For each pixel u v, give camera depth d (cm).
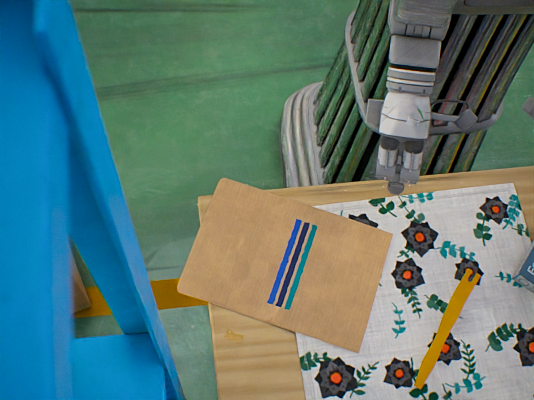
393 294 93.7
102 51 211.0
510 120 210.2
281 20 219.6
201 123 203.0
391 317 92.3
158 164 197.0
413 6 71.6
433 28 82.2
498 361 90.8
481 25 109.9
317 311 92.1
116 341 65.3
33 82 20.5
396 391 88.6
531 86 215.9
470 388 89.2
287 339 90.6
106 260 46.4
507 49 116.6
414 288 94.1
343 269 94.6
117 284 51.5
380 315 92.4
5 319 17.6
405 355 90.5
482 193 100.6
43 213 18.9
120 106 203.7
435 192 100.2
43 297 18.0
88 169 26.8
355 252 95.7
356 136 145.8
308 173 176.4
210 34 215.8
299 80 211.0
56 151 20.9
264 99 207.5
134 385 63.8
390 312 92.6
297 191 99.1
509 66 121.9
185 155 198.6
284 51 214.9
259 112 205.7
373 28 127.8
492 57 118.2
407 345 91.1
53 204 19.7
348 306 92.5
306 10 221.8
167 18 217.3
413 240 96.9
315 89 181.5
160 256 186.3
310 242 95.9
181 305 181.3
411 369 89.8
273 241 95.7
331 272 94.3
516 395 89.2
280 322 91.2
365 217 98.0
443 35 82.9
